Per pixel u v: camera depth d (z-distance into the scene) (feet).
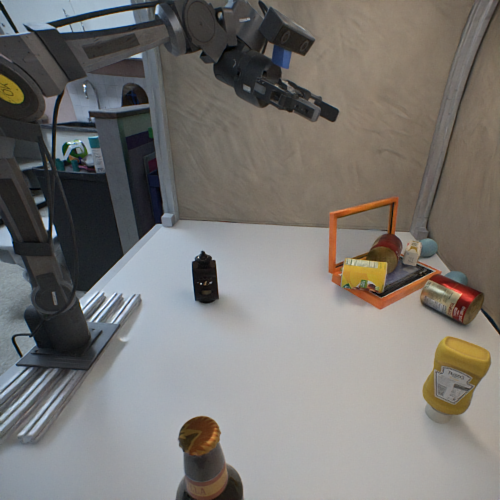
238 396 1.874
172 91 3.463
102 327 2.201
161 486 1.440
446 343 1.605
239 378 1.986
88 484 1.438
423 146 3.627
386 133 3.579
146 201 5.957
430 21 3.089
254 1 3.056
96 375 1.960
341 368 2.091
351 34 3.148
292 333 2.361
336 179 3.850
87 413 1.735
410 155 3.683
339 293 2.842
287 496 1.429
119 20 9.279
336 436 1.686
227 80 1.835
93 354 1.985
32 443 1.585
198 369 2.035
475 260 2.877
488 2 2.957
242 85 1.760
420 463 1.578
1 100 1.353
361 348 2.258
